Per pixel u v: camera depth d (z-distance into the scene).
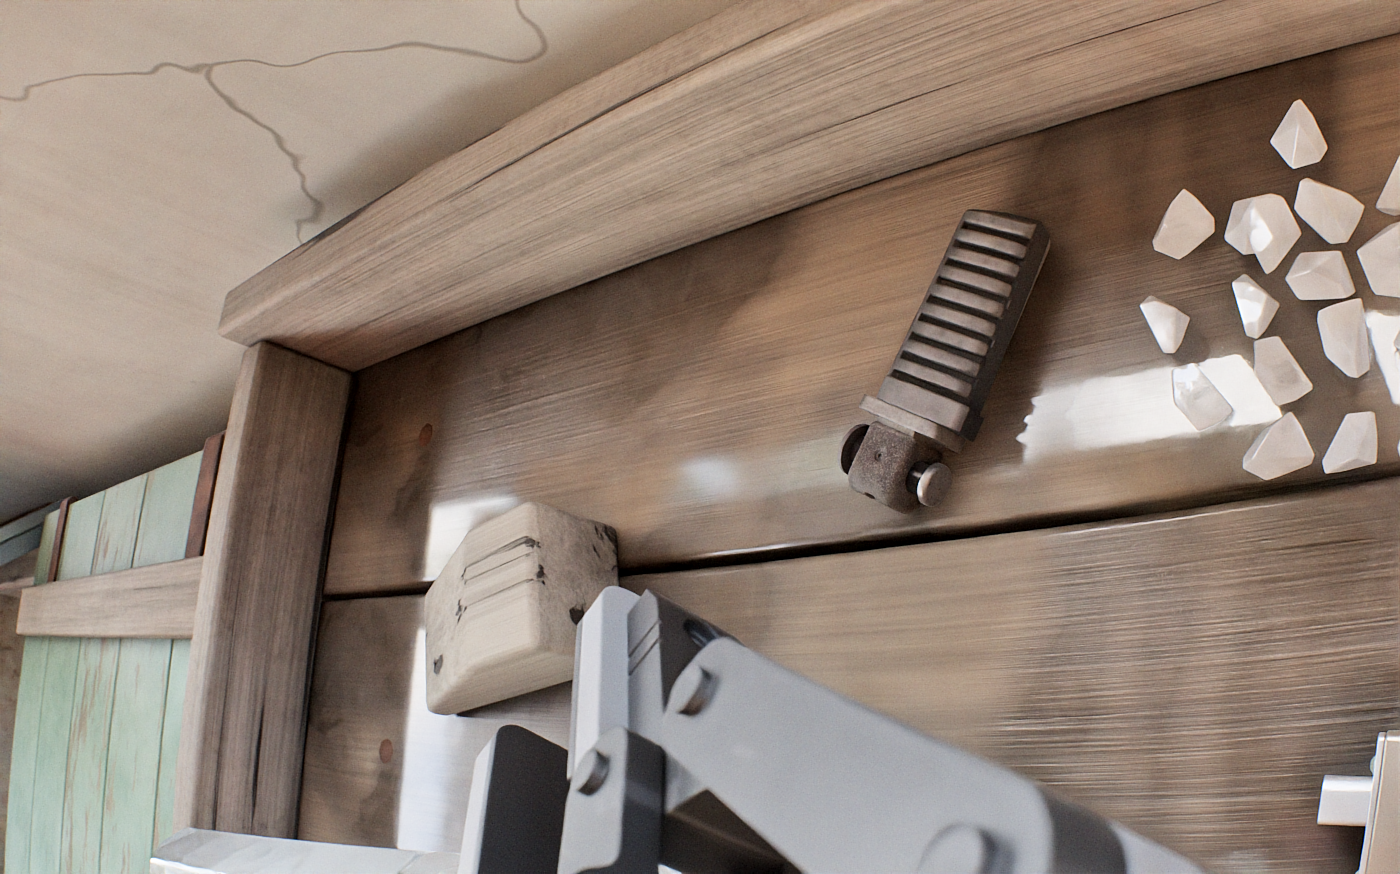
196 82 0.493
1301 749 0.252
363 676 0.557
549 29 0.456
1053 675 0.310
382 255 0.495
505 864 0.135
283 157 0.565
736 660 0.098
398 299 0.542
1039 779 0.303
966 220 0.351
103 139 0.541
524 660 0.411
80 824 0.877
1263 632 0.269
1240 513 0.284
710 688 0.099
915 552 0.356
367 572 0.580
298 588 0.594
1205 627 0.282
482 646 0.416
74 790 0.907
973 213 0.349
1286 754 0.254
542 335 0.529
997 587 0.332
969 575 0.340
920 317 0.354
